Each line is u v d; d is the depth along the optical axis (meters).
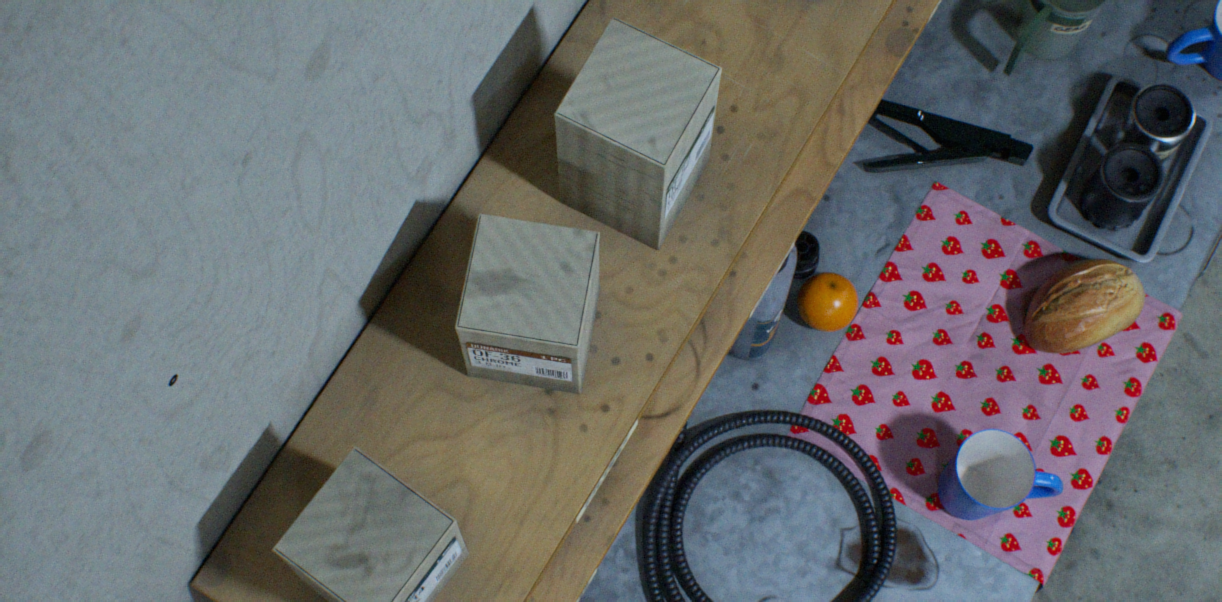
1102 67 2.125
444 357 1.223
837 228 2.051
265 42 0.848
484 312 1.120
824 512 1.934
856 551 1.918
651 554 1.902
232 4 0.795
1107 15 2.150
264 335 1.059
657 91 1.128
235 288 0.977
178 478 1.051
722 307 1.555
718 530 1.927
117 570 1.037
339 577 1.062
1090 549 2.831
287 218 0.994
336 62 0.942
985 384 1.984
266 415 1.141
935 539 1.925
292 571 1.171
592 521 1.488
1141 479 2.872
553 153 1.277
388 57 1.009
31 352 0.791
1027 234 2.048
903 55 1.642
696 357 1.539
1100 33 2.141
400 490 1.080
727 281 1.564
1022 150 2.062
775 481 1.946
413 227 1.222
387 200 1.140
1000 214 2.058
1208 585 2.812
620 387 1.216
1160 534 2.840
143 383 0.927
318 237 1.057
